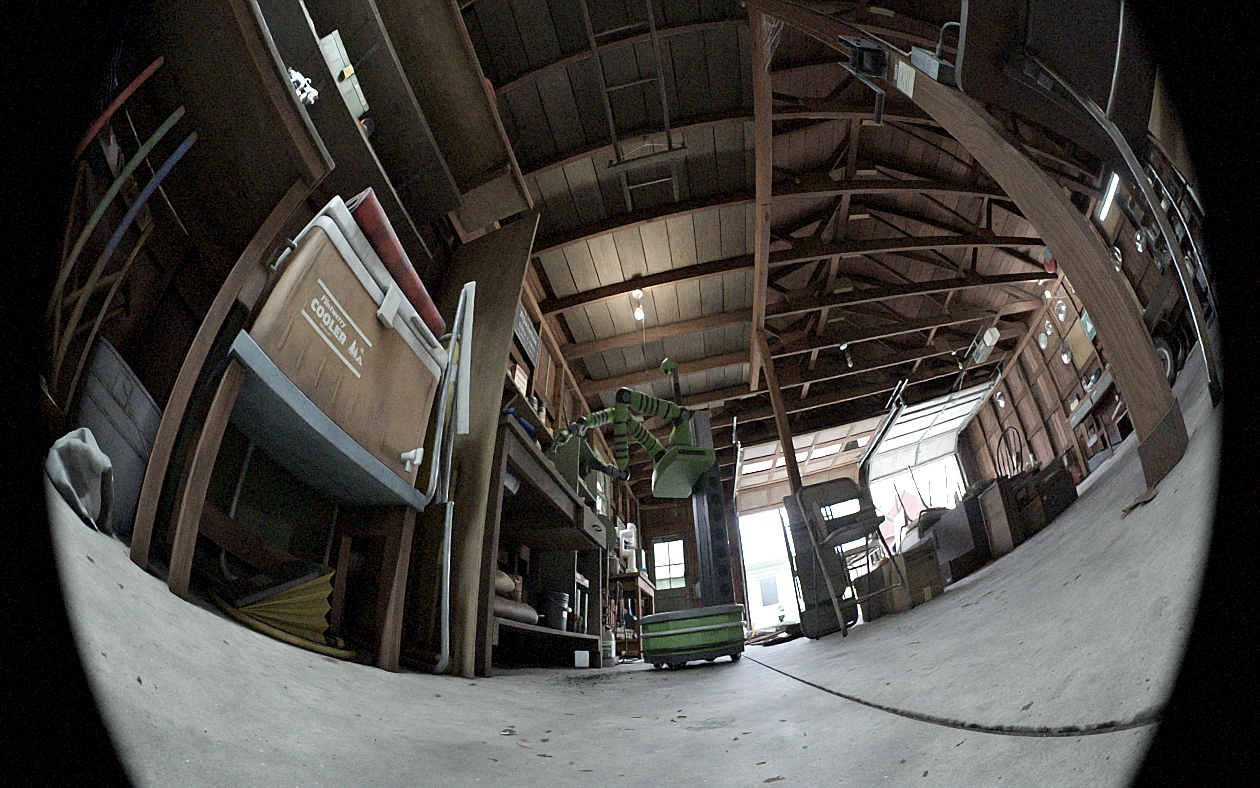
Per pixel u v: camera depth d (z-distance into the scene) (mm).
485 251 1893
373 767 141
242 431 505
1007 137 330
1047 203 261
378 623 620
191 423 356
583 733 390
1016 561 624
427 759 198
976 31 254
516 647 2190
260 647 243
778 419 2965
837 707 310
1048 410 3087
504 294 1625
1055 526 636
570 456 2930
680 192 2675
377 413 692
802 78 2761
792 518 2457
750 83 1993
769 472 6054
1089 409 1809
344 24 754
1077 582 131
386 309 730
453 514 1116
